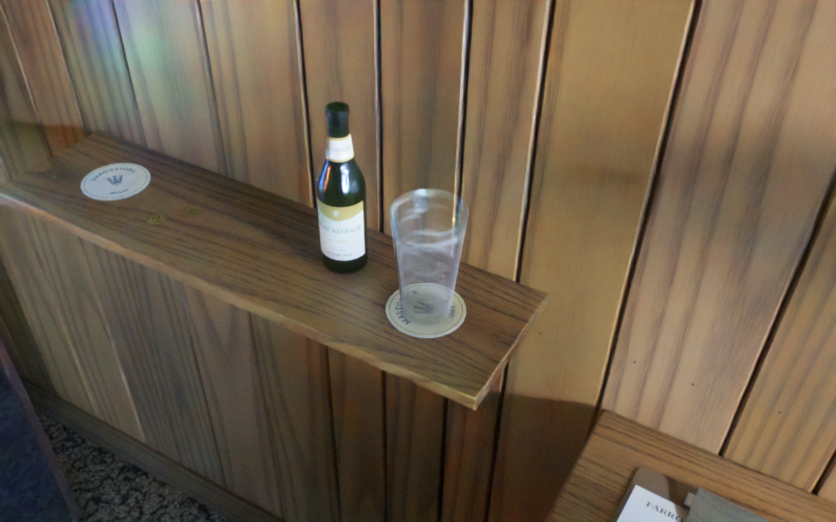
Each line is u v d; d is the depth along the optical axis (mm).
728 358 930
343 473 1546
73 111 1317
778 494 972
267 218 1123
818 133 736
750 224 821
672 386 998
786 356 889
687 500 949
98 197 1152
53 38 1234
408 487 1453
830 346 854
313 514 1713
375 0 900
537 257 991
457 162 971
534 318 984
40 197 1152
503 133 912
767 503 962
